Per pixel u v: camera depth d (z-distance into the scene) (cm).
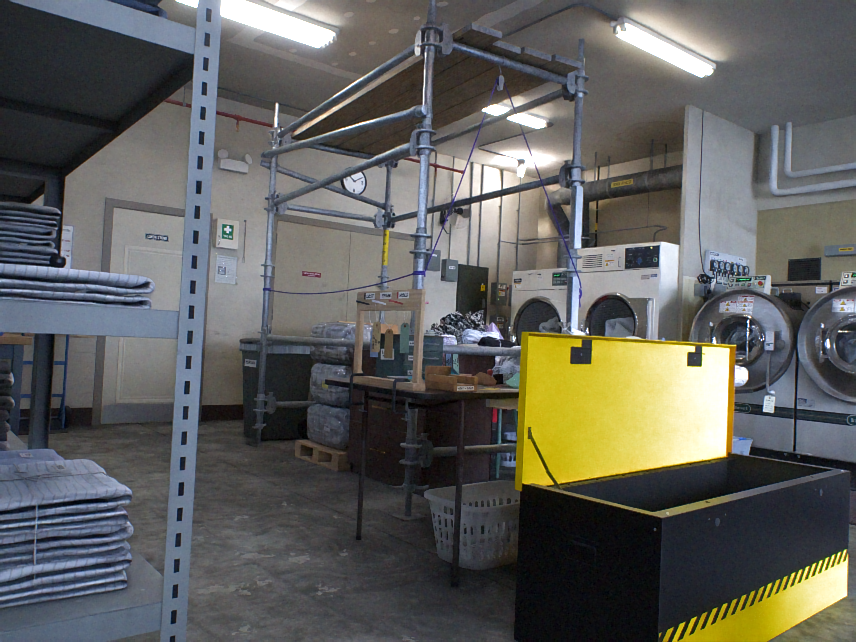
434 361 326.0
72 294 104.2
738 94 637.0
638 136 777.2
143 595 105.4
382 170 835.2
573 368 242.4
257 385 596.3
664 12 489.0
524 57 400.4
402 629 224.9
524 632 218.2
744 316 565.9
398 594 255.4
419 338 262.8
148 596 105.1
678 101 662.2
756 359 559.9
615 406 259.2
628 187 808.9
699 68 559.2
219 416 713.4
